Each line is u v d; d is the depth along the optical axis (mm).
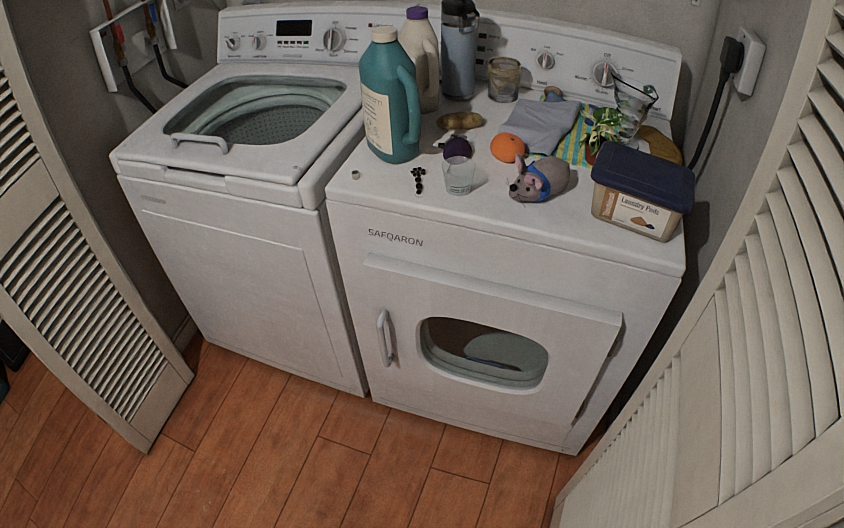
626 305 875
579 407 1128
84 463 1384
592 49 1071
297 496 1380
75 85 977
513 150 918
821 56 282
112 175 1224
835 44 253
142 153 1040
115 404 1262
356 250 1019
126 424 1314
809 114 328
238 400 1606
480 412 1378
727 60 745
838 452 206
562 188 863
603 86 1097
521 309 928
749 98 769
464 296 955
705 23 1031
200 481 1392
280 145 1010
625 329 924
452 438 1516
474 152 978
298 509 1350
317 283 1162
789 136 356
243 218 1069
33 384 1591
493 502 1365
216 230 1139
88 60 988
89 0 899
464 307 981
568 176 852
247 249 1152
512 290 933
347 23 1226
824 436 229
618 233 815
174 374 1537
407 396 1452
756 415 348
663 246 793
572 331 926
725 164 902
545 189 837
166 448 1463
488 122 1058
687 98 1222
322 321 1283
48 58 850
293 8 1242
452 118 1011
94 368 1163
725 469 377
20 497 1232
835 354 244
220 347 1755
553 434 1347
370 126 928
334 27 1237
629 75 1070
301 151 989
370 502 1373
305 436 1521
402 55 807
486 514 1340
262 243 1111
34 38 778
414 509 1357
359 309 1184
